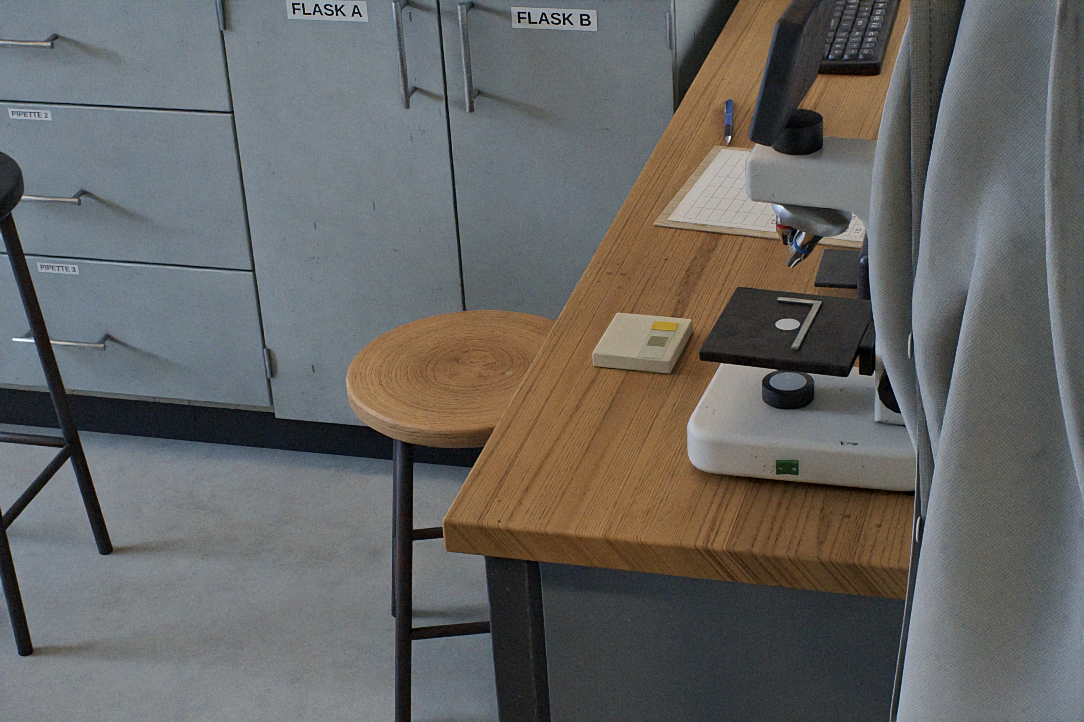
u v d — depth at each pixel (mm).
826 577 1897
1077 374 1136
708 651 2081
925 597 1318
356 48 3125
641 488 2006
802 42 1795
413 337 2918
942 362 1298
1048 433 1256
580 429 2105
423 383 2810
